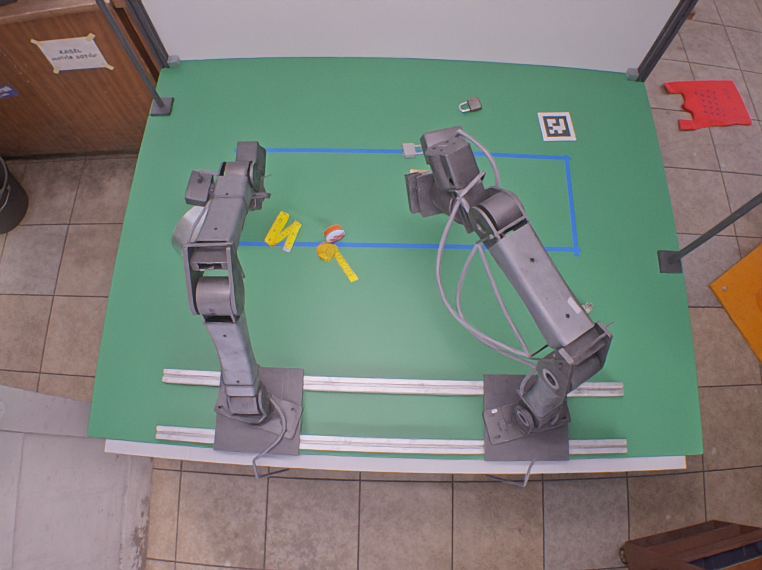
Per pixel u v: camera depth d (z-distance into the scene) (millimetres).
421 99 1371
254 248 1242
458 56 1400
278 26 1309
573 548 1670
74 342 1924
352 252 1235
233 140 1339
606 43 1298
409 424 1109
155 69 1658
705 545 1419
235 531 1708
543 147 1321
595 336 675
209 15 1265
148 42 1316
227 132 1348
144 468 1698
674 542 1428
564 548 1671
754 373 1844
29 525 1066
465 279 1210
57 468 1205
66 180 2155
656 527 1680
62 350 1914
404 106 1365
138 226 1266
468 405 1120
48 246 2056
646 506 1706
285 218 1248
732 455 1748
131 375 1148
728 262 1992
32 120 1846
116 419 1116
